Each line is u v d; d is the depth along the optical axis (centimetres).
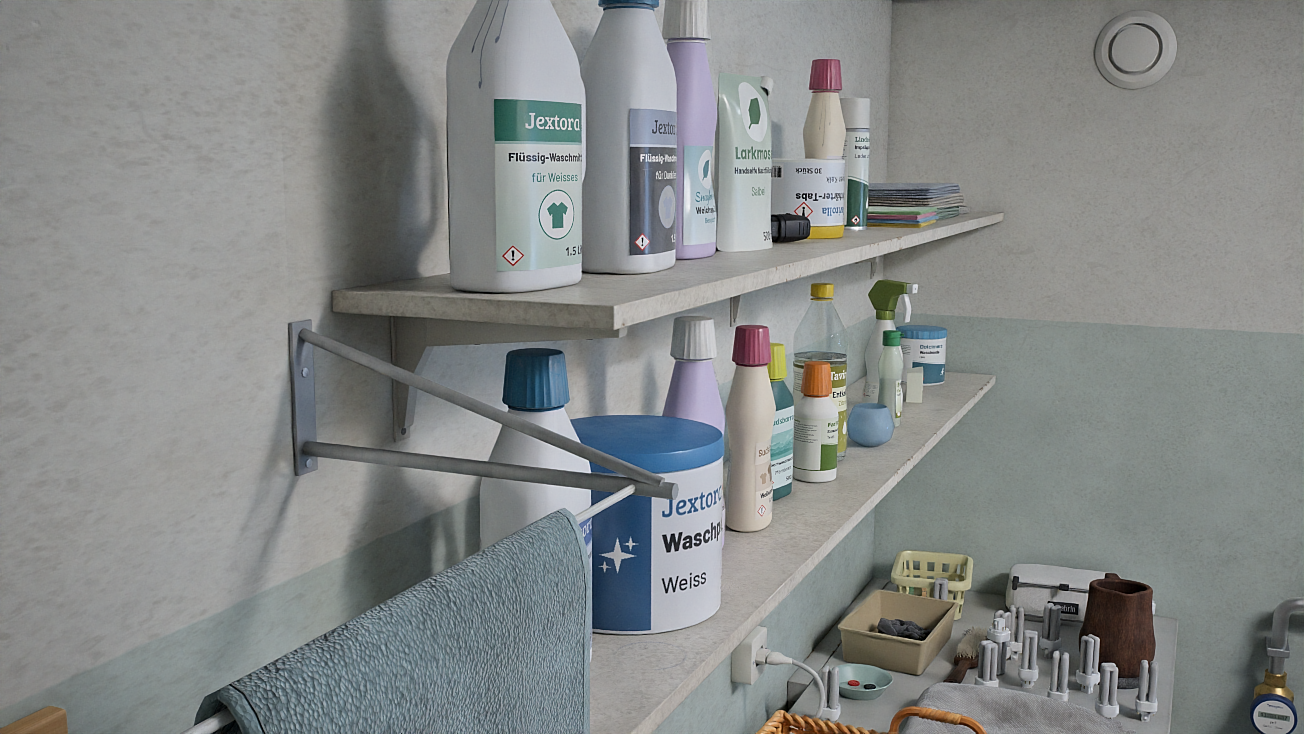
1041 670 231.8
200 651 89.7
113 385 80.8
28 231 74.1
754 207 146.4
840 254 145.4
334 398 101.8
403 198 108.5
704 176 133.4
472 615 65.3
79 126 76.9
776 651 219.6
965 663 230.8
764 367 152.1
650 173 114.0
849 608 263.6
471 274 98.0
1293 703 252.0
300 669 54.0
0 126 71.9
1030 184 257.5
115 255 80.2
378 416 107.4
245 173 90.5
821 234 167.6
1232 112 240.6
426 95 110.6
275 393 95.2
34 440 75.5
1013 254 260.9
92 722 81.1
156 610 85.6
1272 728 244.4
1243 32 237.8
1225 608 254.6
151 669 85.5
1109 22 246.5
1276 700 243.4
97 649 81.1
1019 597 256.2
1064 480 263.6
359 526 106.1
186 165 85.2
